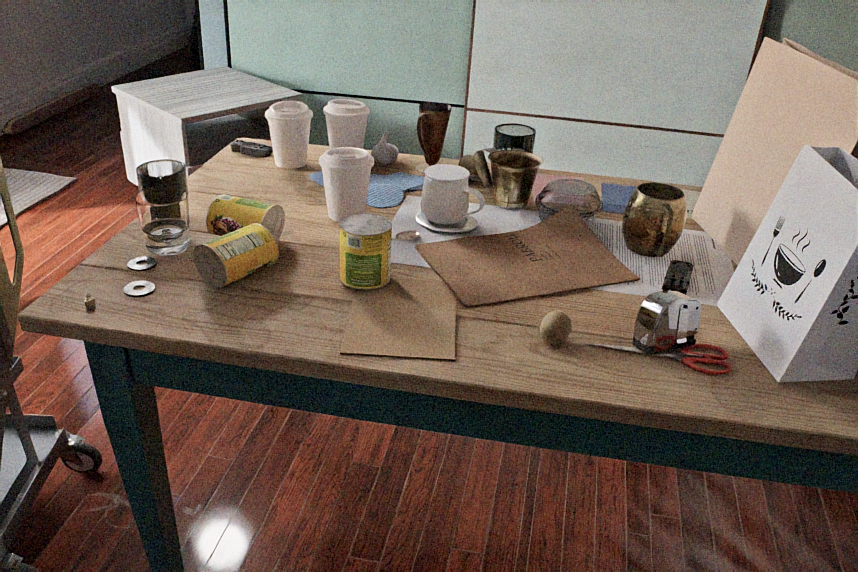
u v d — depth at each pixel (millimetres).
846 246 911
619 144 3030
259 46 3124
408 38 2992
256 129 3055
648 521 1723
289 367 1029
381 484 1795
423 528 1684
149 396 1251
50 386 2049
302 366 1023
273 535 1646
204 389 1167
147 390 1241
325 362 1014
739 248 1293
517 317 1129
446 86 3069
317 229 1352
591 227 1404
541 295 1182
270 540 1633
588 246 1314
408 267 1246
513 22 2853
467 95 3040
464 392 994
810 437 930
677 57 2806
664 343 1043
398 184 1487
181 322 1080
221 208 1264
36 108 3877
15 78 3783
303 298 1150
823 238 960
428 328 1088
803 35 2704
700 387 998
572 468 1866
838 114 1081
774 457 1031
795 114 1177
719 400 975
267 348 1035
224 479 1784
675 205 1253
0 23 3602
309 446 1897
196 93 2829
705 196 1415
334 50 3074
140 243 1281
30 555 1559
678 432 1039
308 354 1027
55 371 2107
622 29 2791
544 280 1217
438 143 1568
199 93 2830
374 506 1733
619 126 2991
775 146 1217
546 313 1142
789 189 1055
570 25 2819
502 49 2916
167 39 5171
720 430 950
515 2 2812
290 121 1517
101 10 4394
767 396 985
